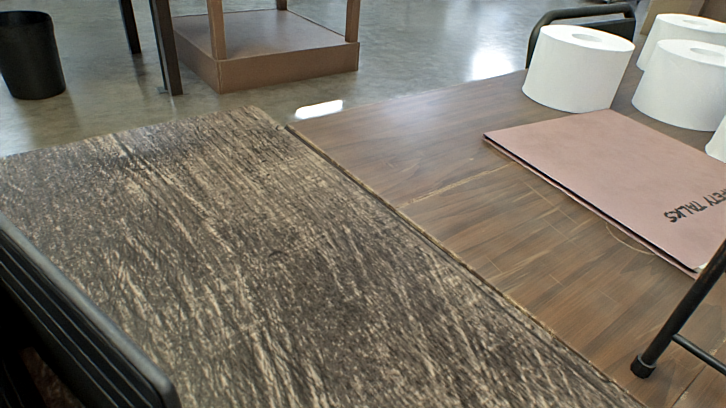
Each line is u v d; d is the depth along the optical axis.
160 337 0.163
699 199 0.464
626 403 0.155
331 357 0.162
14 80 2.235
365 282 0.193
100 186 0.235
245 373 0.154
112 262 0.191
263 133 0.297
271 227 0.218
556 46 0.620
